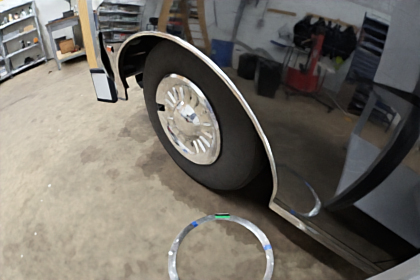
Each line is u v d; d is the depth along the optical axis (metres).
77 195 0.811
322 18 0.190
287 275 0.573
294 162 0.333
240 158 0.574
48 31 2.094
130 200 0.829
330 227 0.353
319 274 0.555
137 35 0.516
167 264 0.613
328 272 0.555
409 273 0.072
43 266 0.491
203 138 0.717
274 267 0.605
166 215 0.784
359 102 0.200
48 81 2.164
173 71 0.640
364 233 0.270
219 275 0.588
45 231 0.620
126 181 0.915
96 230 0.685
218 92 0.509
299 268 0.590
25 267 0.453
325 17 0.187
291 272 0.581
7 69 2.490
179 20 0.375
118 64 0.769
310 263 0.600
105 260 0.588
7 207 0.649
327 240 0.404
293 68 0.253
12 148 1.023
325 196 0.312
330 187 0.293
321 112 0.249
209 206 0.832
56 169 0.925
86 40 1.855
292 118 0.292
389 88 0.161
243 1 0.259
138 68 1.186
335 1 0.167
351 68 0.191
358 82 0.191
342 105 0.220
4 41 2.145
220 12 0.297
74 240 0.625
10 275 0.390
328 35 0.195
